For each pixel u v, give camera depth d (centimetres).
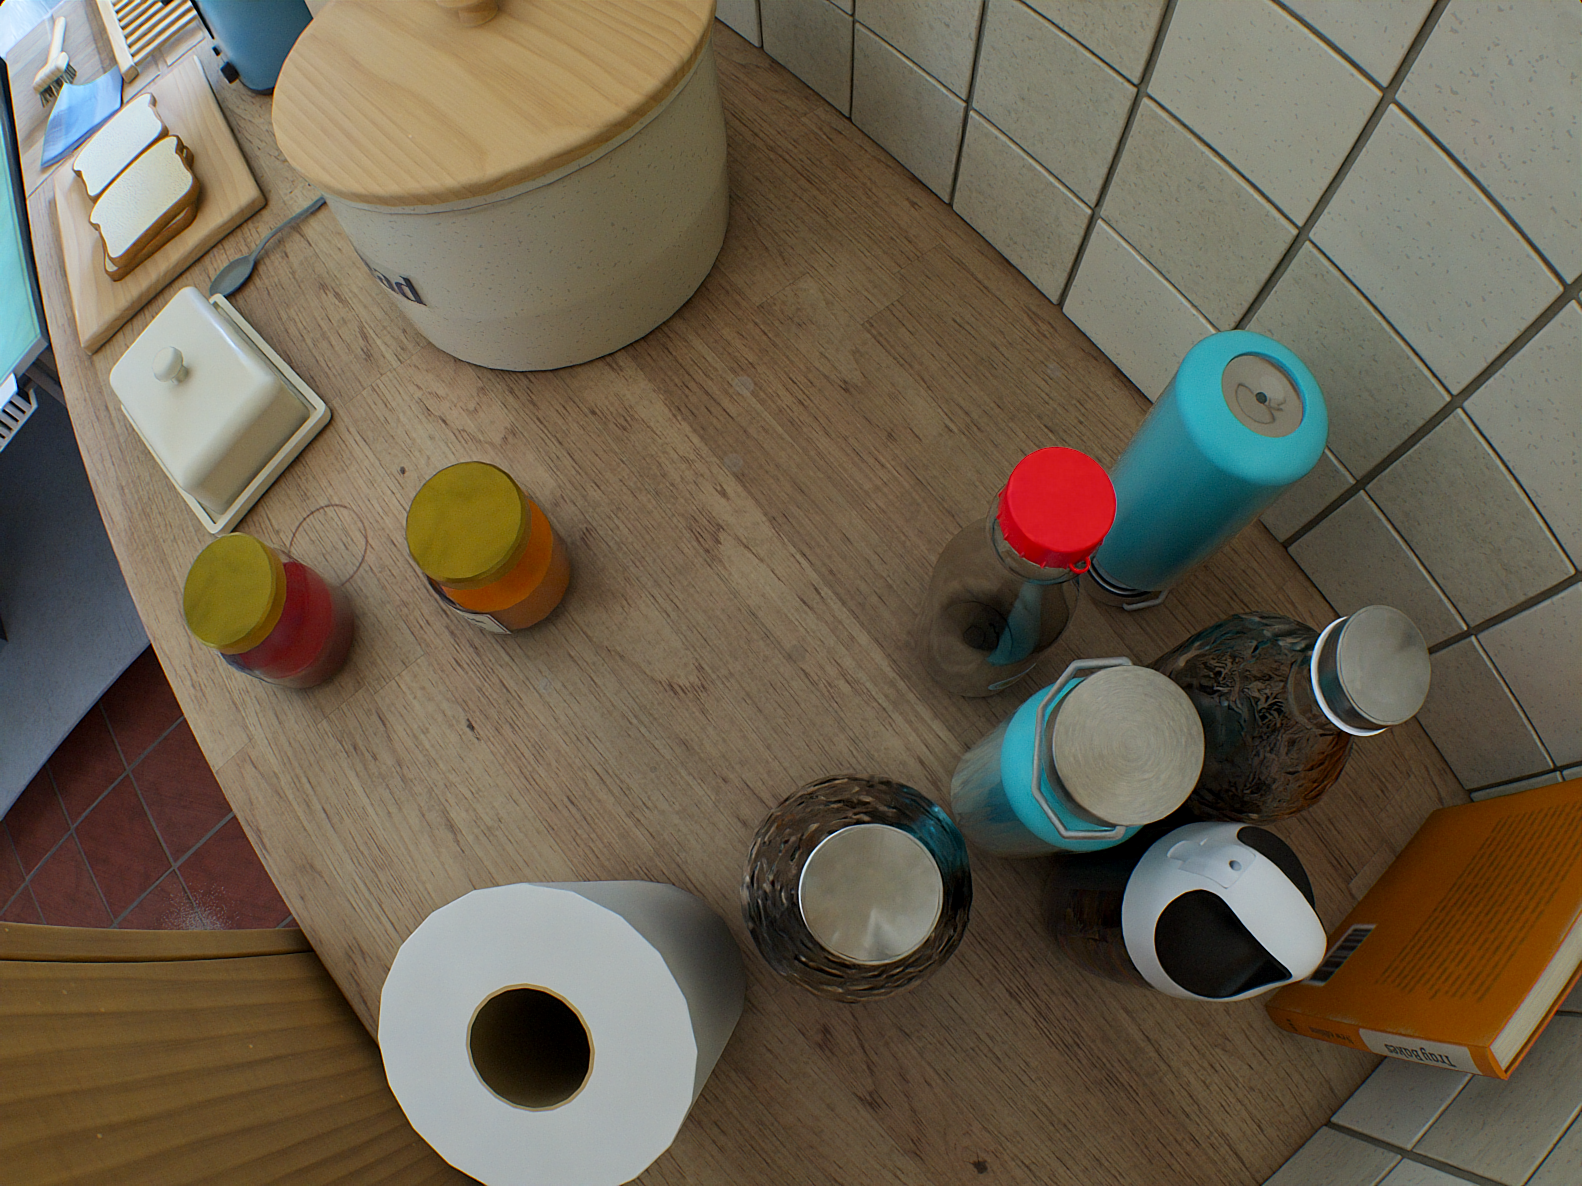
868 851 28.5
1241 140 37.5
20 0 96.3
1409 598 47.2
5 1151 18.9
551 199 45.2
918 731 54.3
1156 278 49.9
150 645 153.8
